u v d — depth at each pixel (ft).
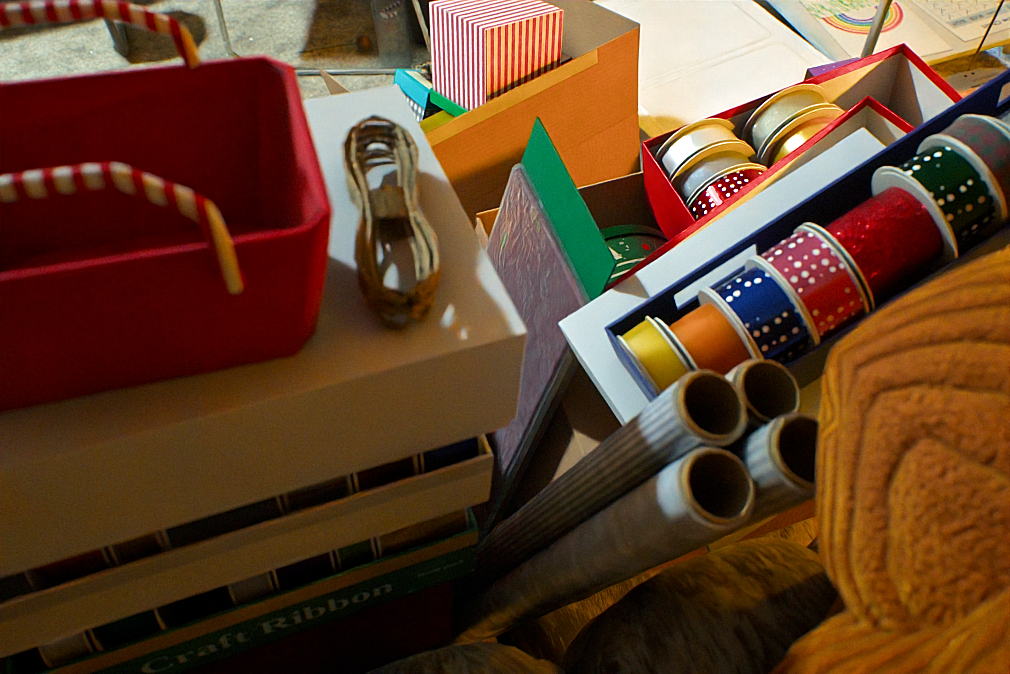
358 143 1.587
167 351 1.225
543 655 3.131
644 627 1.693
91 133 1.324
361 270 1.357
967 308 1.103
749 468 1.356
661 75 5.641
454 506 1.806
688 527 1.336
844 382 1.221
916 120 3.248
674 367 1.807
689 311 2.120
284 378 1.309
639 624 1.708
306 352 1.343
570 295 2.356
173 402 1.270
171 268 1.074
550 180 2.482
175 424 1.247
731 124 3.125
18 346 1.118
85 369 1.205
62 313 1.087
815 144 2.607
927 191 1.814
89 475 1.259
